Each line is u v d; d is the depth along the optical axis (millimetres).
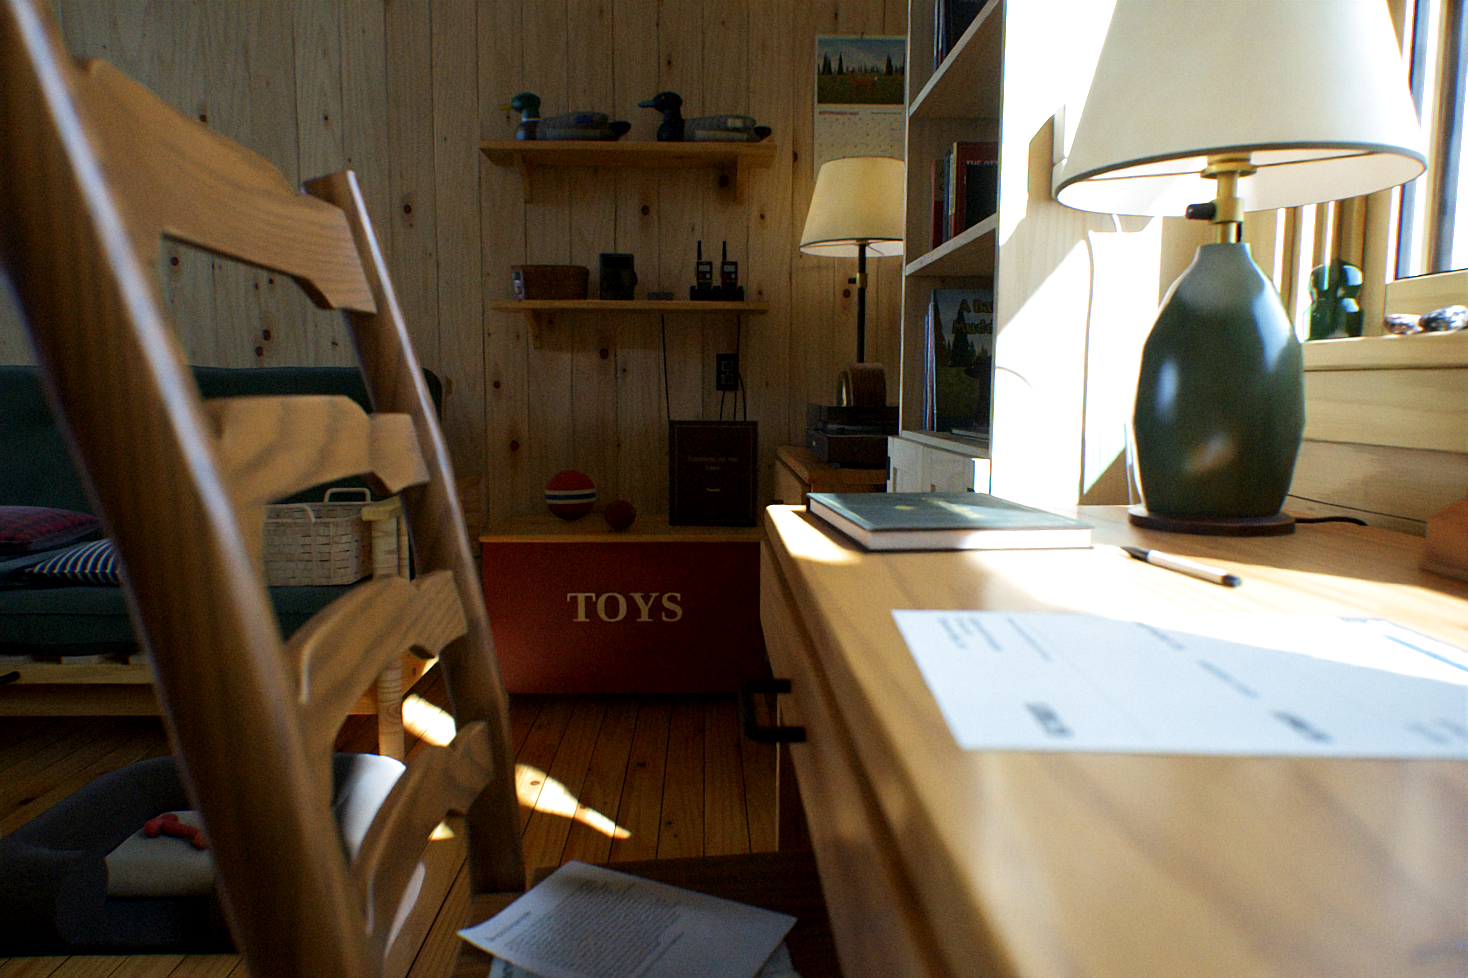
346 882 397
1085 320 1223
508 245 2974
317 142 2927
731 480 2757
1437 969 223
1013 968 224
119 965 1487
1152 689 427
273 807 372
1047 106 1194
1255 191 1010
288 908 378
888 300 3020
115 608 2094
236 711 365
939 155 1764
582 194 2962
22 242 335
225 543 359
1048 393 1232
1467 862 273
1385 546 814
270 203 624
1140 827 294
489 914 753
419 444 761
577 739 2437
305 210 678
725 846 1876
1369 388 959
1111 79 858
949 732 374
